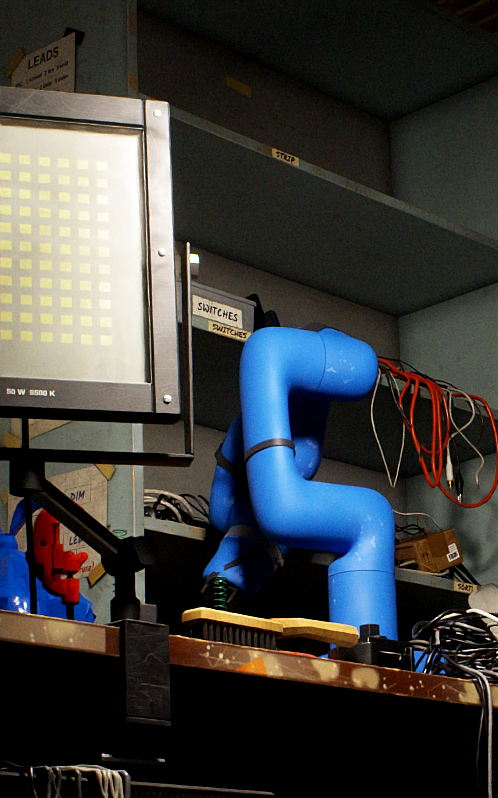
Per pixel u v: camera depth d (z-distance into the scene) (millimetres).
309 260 3309
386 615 2329
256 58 3414
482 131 3528
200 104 3303
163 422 1743
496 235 3471
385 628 2324
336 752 2346
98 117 1806
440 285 3451
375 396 3069
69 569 1861
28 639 1648
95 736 2131
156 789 1575
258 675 1844
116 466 2614
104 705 1755
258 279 3331
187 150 2880
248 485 2340
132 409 1720
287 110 3469
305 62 3437
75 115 1800
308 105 3515
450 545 3110
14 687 1683
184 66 3290
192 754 2299
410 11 3286
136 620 1732
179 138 2841
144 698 1722
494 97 3521
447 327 3515
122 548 1756
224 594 2428
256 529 2516
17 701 1683
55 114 1794
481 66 3486
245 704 1886
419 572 3028
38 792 1486
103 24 2772
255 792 1661
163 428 3101
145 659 1731
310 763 2426
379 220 3164
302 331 2399
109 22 2763
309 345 2385
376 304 3524
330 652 2101
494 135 3508
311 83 3514
